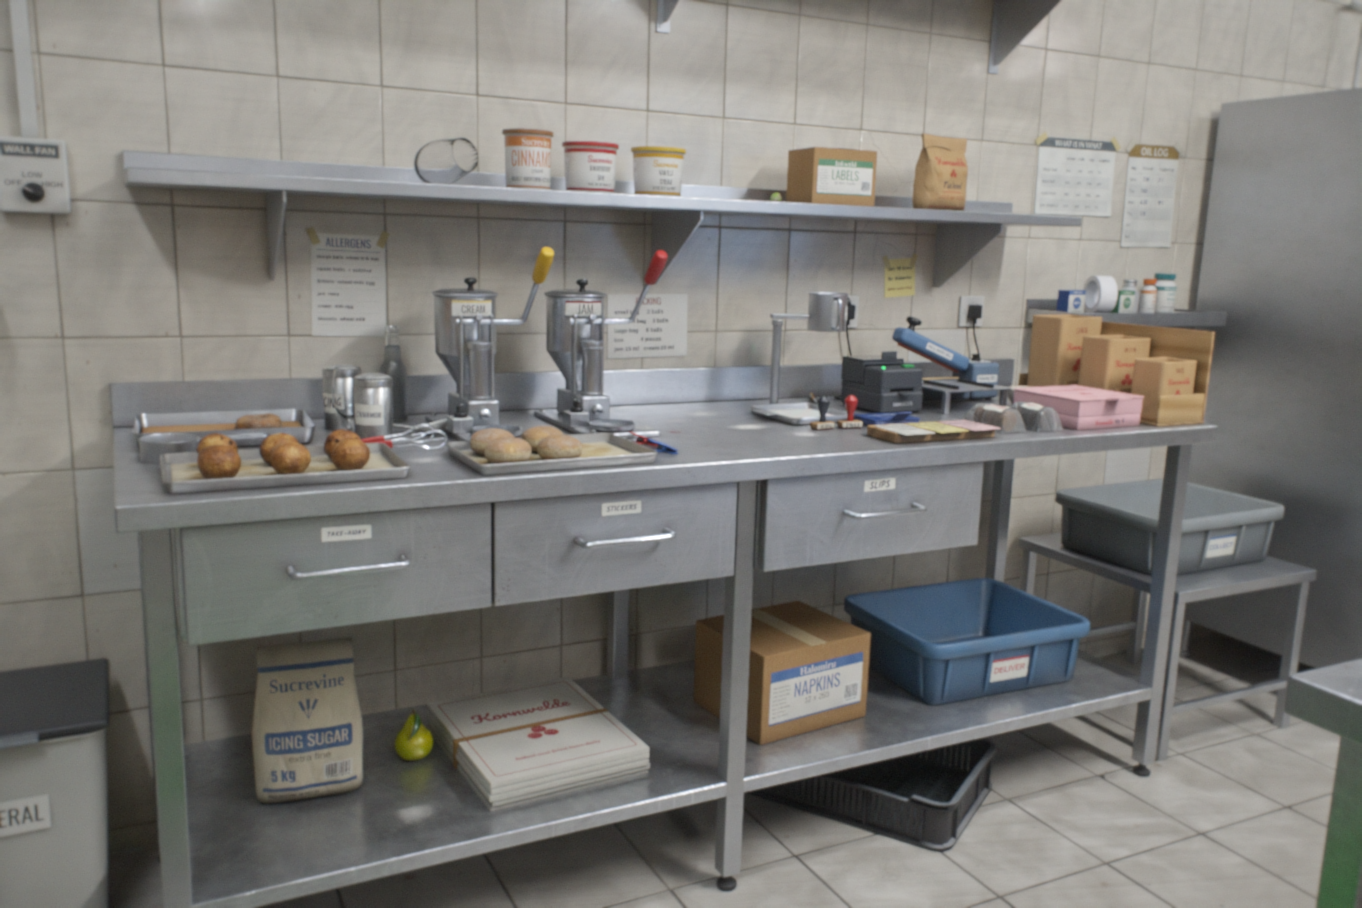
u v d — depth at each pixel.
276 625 1.698
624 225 2.563
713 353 2.734
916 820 2.423
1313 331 3.114
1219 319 3.267
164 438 1.898
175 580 1.722
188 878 1.726
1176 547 2.665
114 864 2.267
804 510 2.117
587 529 1.911
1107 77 3.157
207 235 2.167
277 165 2.186
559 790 2.110
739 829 2.210
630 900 2.194
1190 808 2.630
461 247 2.399
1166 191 3.346
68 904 1.948
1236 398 3.339
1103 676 2.788
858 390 2.663
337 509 1.686
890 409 2.599
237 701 2.359
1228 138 3.312
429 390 2.400
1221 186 3.341
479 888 2.216
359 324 2.328
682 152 2.381
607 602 2.727
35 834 1.895
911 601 2.932
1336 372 3.063
